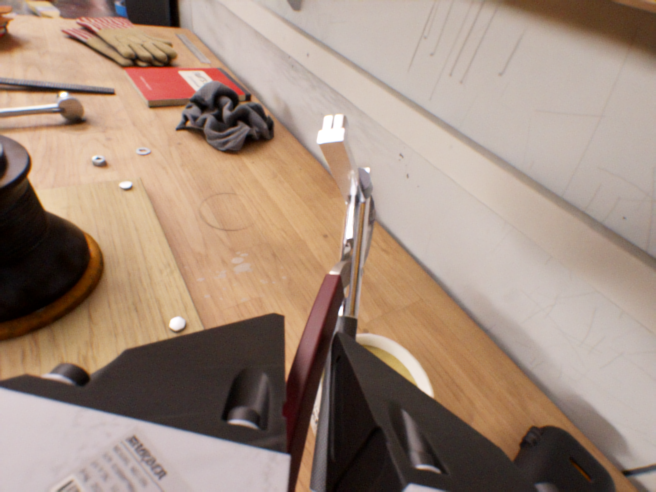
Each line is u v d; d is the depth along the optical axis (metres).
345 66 0.445
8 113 0.459
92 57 0.689
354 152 0.511
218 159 0.520
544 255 0.317
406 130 0.388
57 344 0.260
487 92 0.321
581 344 0.311
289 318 0.341
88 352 0.260
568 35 0.259
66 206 0.362
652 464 0.289
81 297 0.285
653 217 0.246
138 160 0.476
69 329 0.270
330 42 0.490
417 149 0.382
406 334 0.358
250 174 0.509
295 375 0.098
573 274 0.301
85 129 0.502
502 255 0.353
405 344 0.349
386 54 0.410
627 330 0.278
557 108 0.277
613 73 0.243
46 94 0.549
